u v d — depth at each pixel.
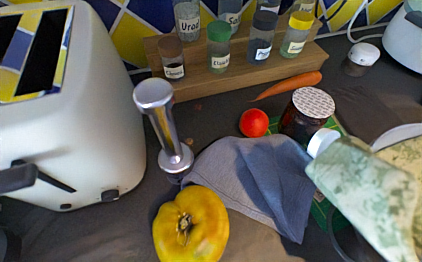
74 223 0.286
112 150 0.223
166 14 0.392
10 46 0.211
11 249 0.253
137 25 0.392
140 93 0.169
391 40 0.486
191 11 0.339
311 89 0.315
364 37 0.555
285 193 0.297
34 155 0.174
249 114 0.342
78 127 0.176
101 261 0.261
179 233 0.223
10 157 0.167
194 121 0.394
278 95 0.439
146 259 0.263
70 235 0.277
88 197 0.267
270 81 0.465
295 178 0.305
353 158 0.152
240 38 0.407
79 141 0.184
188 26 0.358
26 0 0.309
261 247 0.273
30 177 0.161
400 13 0.472
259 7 0.405
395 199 0.126
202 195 0.241
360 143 0.167
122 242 0.273
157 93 0.170
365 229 0.130
